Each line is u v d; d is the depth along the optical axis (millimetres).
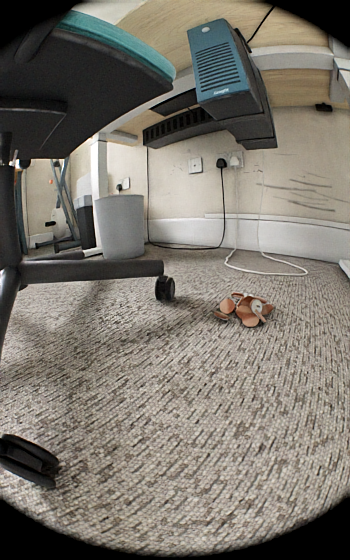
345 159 405
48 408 120
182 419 127
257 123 285
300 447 73
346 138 358
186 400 148
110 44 86
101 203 665
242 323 270
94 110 230
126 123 716
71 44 56
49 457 56
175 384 169
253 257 683
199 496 54
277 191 661
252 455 82
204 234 947
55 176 1238
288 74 252
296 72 225
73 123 256
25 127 171
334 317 237
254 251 793
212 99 220
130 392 158
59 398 136
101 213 683
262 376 164
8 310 147
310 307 286
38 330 254
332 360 153
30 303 355
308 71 192
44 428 96
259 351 204
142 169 1104
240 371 178
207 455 90
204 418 127
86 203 936
